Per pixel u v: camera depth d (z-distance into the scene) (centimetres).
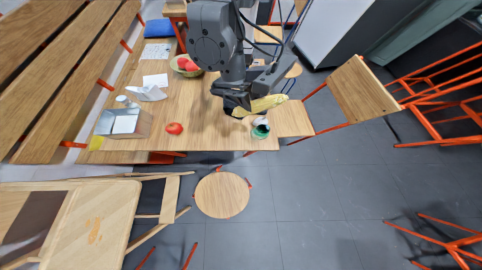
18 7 48.6
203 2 11.6
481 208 97.3
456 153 116.1
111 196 34.2
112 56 92.6
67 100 62.5
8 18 46.2
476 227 92.2
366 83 48.2
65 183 34.6
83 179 54.8
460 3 97.3
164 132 45.1
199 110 49.2
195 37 12.8
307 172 108.5
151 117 46.7
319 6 126.9
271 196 100.4
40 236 55.7
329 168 110.0
